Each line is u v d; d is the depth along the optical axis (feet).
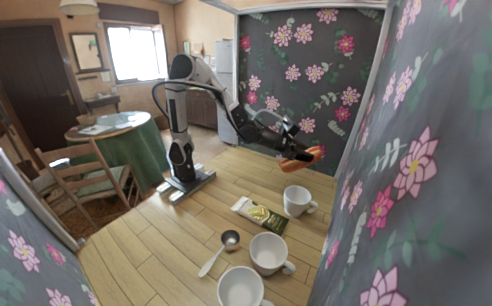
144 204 1.751
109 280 1.023
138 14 7.603
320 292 0.840
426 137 0.375
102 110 8.078
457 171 0.231
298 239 1.476
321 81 1.895
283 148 1.586
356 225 0.756
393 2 1.050
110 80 7.884
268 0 6.375
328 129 2.118
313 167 2.499
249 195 1.984
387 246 0.401
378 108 1.074
